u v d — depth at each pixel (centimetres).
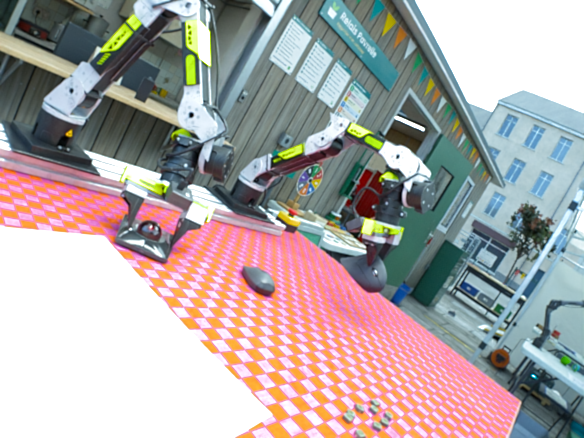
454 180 462.8
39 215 59.6
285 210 266.4
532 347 291.3
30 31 307.3
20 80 139.3
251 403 46.7
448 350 114.9
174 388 42.0
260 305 75.4
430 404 72.6
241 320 65.7
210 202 111.3
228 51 208.7
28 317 38.7
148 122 188.7
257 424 43.7
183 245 82.4
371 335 92.4
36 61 114.9
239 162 243.4
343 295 111.3
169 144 196.1
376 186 584.3
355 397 61.1
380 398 65.0
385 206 87.2
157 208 95.0
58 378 34.0
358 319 98.5
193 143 72.8
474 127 444.1
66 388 33.5
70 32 162.8
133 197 67.6
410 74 321.4
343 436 49.7
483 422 76.7
